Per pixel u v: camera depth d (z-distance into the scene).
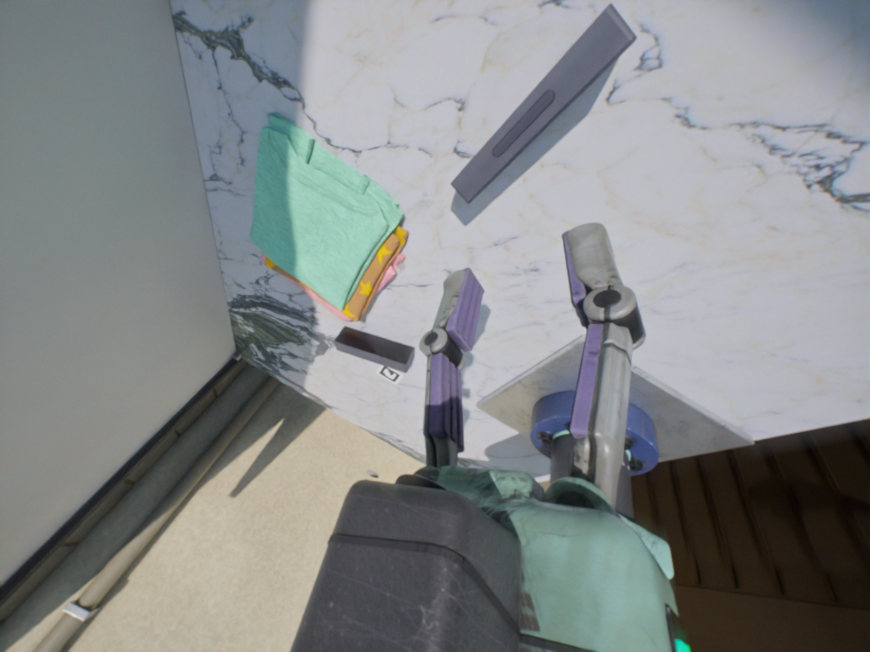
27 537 0.543
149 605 1.024
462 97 0.274
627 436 0.408
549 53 0.234
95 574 1.016
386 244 0.397
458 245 0.378
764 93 0.208
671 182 0.259
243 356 0.918
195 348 0.704
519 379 0.489
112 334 0.473
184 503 1.191
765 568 0.516
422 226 0.380
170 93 0.361
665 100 0.228
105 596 0.999
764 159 0.229
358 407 0.848
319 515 1.336
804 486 0.528
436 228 0.374
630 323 0.077
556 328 0.407
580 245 0.098
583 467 0.062
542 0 0.217
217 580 1.115
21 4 0.232
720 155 0.236
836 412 0.340
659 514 0.701
